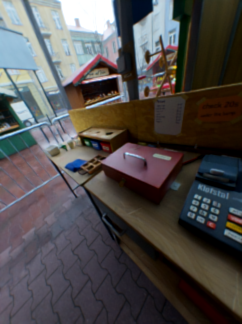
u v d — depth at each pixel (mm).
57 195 1858
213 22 685
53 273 1000
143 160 416
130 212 375
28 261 1130
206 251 254
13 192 2252
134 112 698
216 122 448
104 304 784
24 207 1807
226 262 233
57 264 1049
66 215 1484
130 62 553
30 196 2010
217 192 306
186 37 653
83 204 1569
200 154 532
